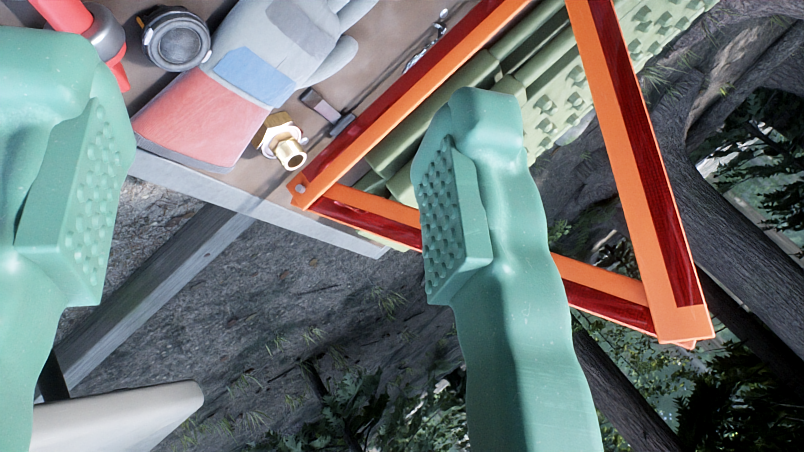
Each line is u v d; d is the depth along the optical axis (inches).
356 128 20.36
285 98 16.00
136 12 11.92
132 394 19.79
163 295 59.62
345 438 124.78
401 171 23.54
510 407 2.71
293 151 17.51
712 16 115.60
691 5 27.66
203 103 13.96
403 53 19.99
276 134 17.80
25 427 2.43
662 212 15.17
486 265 3.18
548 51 22.36
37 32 2.80
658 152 15.61
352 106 20.63
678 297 14.50
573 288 16.15
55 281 2.70
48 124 2.80
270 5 12.95
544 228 3.56
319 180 20.48
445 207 3.59
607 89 16.64
